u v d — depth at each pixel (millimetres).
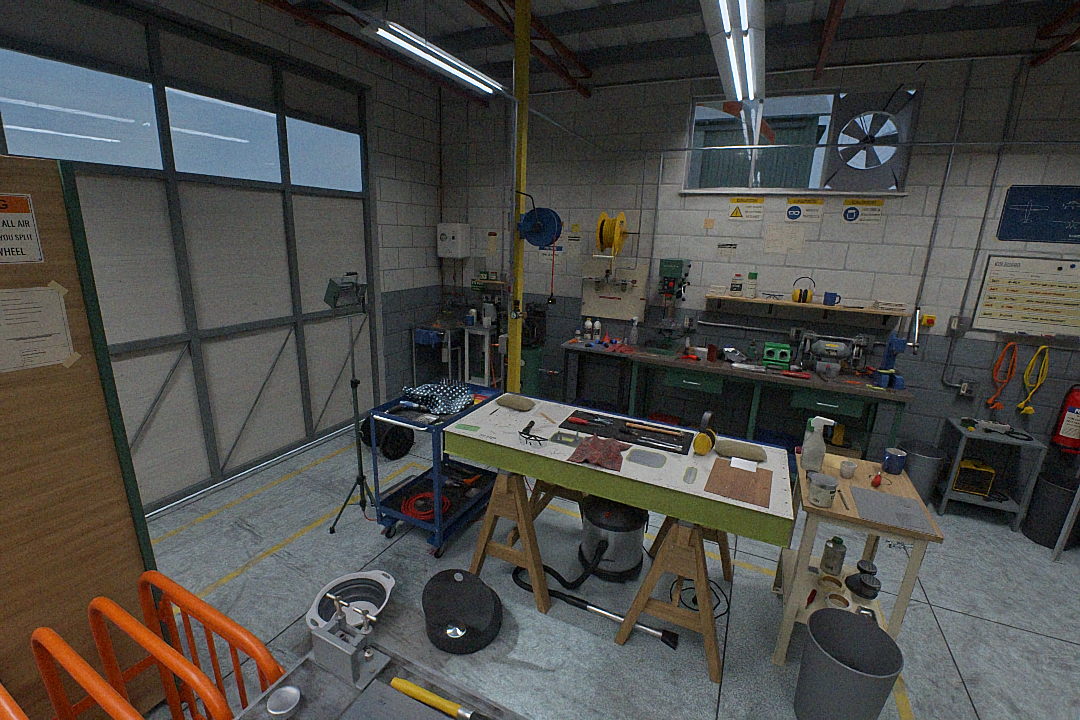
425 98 4268
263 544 2576
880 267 3207
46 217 1179
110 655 1323
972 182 2883
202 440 3012
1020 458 3077
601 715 1716
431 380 5002
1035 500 2803
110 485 1400
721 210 3583
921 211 3035
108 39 2262
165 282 2684
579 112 3893
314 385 3767
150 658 1459
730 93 3210
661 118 3624
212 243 2891
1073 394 2797
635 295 3999
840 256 3301
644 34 3248
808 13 2807
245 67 2897
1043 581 2458
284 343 3436
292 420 3624
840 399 2961
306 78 3284
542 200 4214
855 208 3194
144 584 1364
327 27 2645
